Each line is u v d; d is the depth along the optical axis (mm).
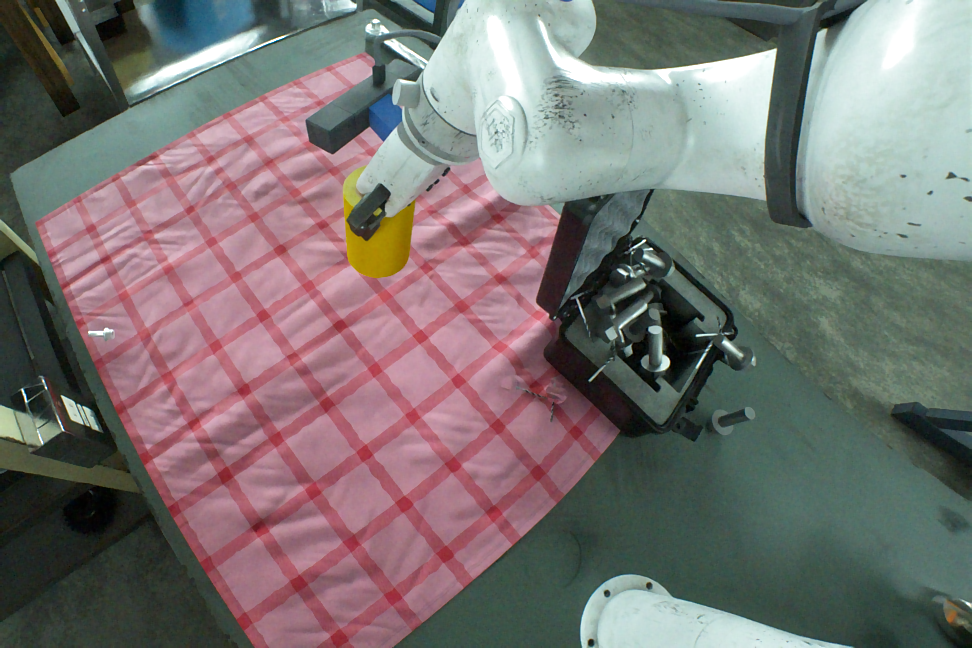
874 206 101
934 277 1439
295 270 621
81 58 1830
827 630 427
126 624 883
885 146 94
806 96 153
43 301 735
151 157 713
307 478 496
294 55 852
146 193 676
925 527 481
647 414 472
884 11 99
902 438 1145
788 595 441
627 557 460
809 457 516
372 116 384
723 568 453
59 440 430
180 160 710
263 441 513
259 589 437
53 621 874
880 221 103
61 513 862
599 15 2166
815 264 1444
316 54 855
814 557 460
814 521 478
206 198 674
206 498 479
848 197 105
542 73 196
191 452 502
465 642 419
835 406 551
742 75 193
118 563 943
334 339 577
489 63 222
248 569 446
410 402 542
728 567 453
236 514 473
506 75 211
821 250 1478
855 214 106
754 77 186
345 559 457
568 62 203
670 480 502
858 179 101
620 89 205
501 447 520
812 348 1277
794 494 493
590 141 196
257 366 556
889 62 93
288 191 685
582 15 217
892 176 95
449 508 486
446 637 421
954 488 1086
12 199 1435
